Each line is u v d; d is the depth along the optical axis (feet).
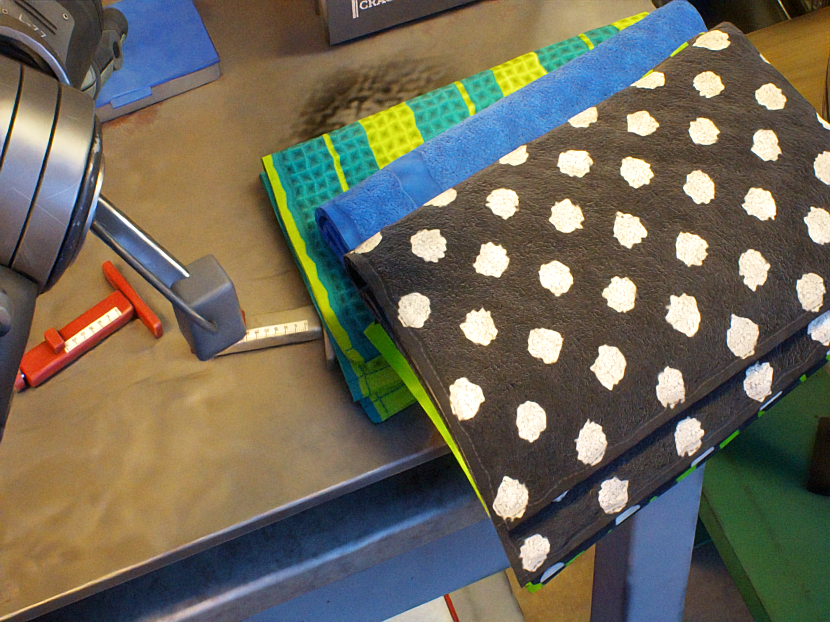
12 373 1.458
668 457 2.156
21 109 1.484
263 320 2.307
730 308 2.170
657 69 2.403
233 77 2.710
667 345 2.129
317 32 2.784
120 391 2.261
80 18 1.979
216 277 1.770
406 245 2.153
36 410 2.243
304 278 2.336
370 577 2.584
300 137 2.600
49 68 1.740
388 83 2.684
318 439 2.195
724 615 5.439
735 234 2.216
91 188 1.525
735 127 2.308
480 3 2.825
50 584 2.053
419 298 2.114
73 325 2.310
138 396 2.254
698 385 2.136
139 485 2.152
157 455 2.185
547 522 2.113
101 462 2.180
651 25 2.585
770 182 2.264
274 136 2.608
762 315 2.185
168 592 2.285
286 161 2.483
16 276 1.493
